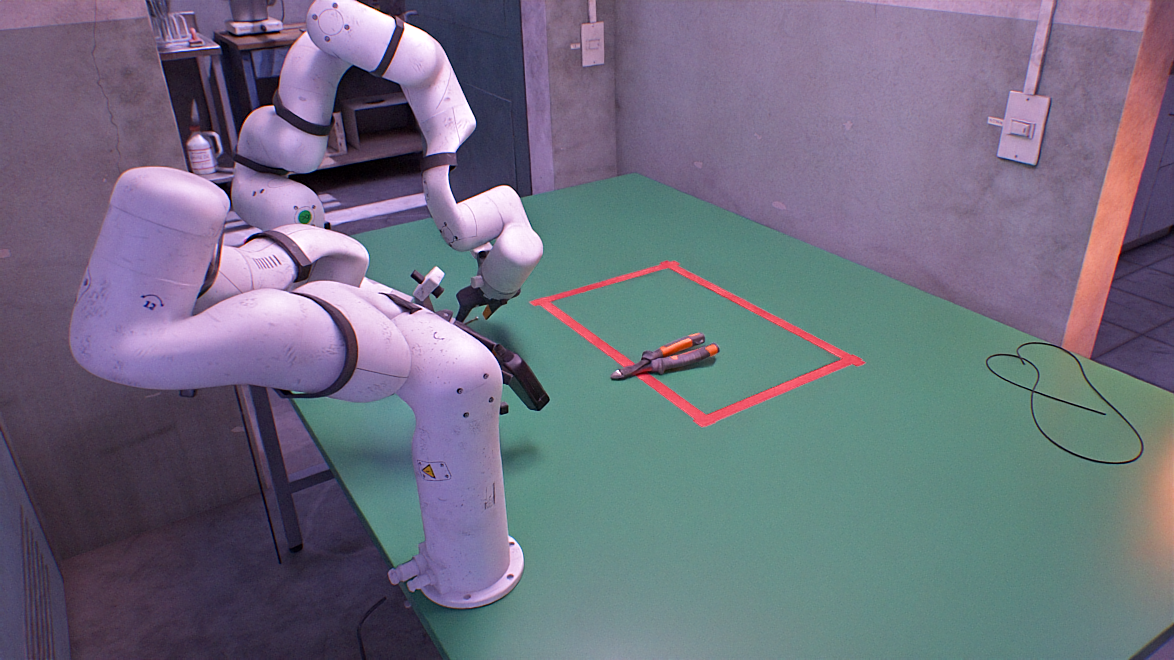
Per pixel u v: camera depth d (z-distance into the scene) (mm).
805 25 1877
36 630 1631
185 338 668
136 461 2214
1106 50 1361
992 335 1479
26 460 2067
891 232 1827
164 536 2279
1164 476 1120
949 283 1736
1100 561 984
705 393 1336
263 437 2035
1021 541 1018
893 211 1808
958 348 1441
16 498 1856
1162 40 1346
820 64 1870
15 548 1684
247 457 2380
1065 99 1437
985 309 1680
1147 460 1151
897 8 1667
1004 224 1596
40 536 2004
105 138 1900
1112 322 3218
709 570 989
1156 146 3461
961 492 1102
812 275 1728
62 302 1978
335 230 4350
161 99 1931
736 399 1318
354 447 1231
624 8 2428
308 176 5215
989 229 1625
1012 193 1565
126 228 660
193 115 4838
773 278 1720
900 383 1346
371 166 5371
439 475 881
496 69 2769
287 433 2704
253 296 707
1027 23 1458
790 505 1089
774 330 1518
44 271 1934
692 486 1129
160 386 675
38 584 1791
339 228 4375
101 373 668
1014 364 1389
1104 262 1526
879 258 1875
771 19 1958
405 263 1844
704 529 1053
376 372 771
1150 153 3456
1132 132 1404
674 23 2257
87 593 2098
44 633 1705
